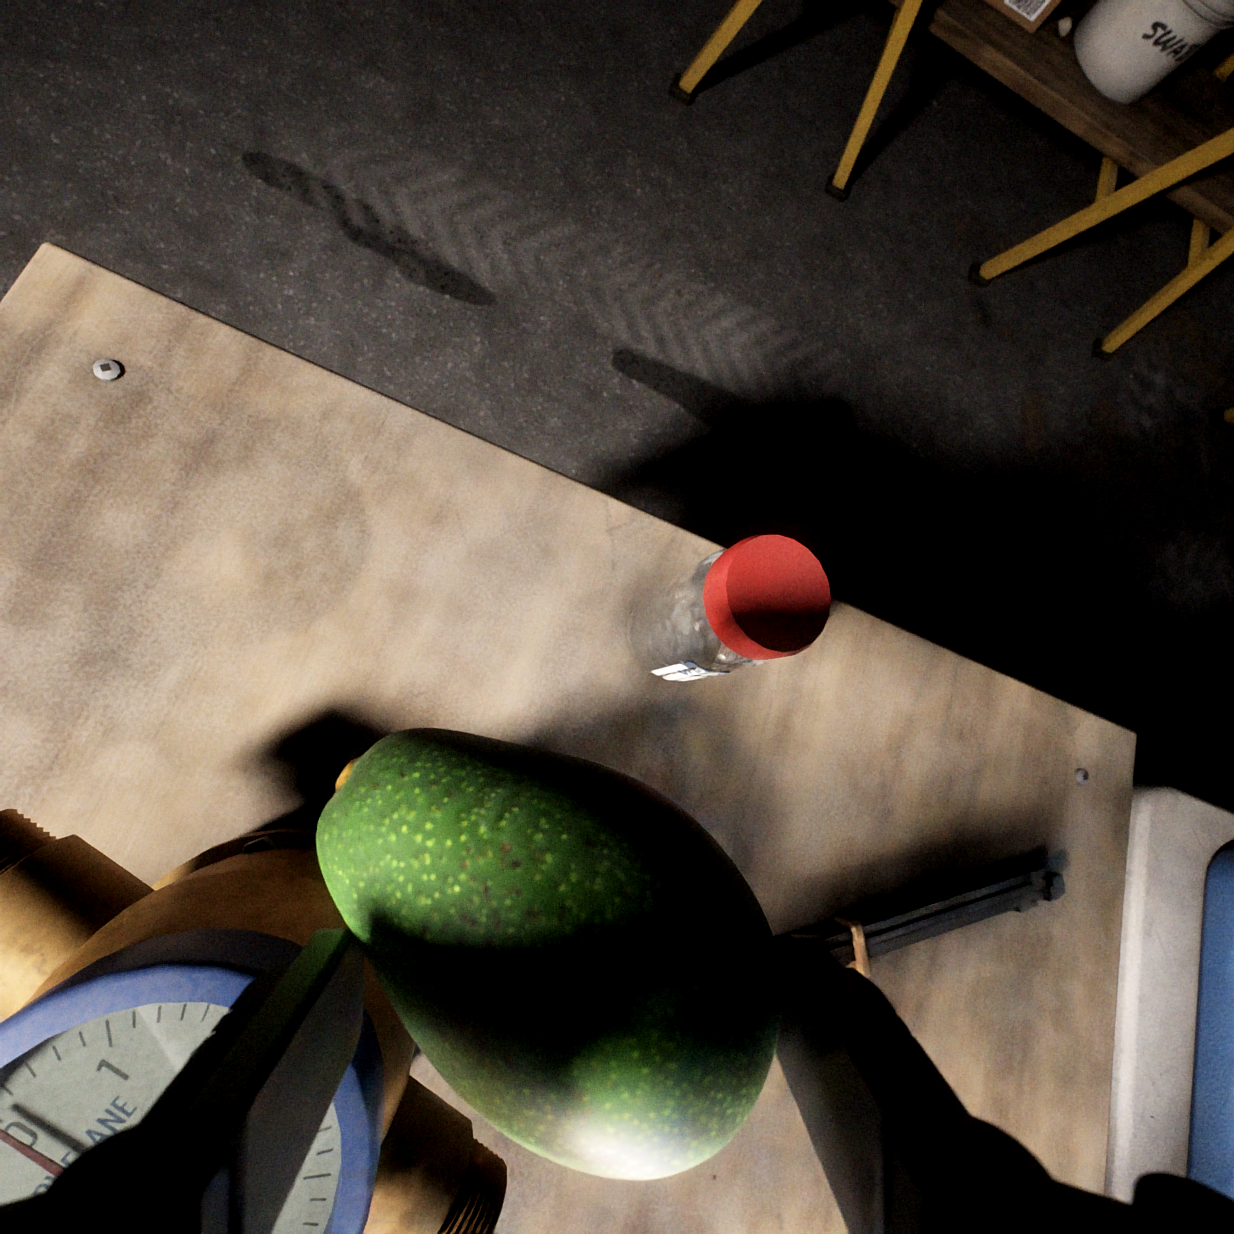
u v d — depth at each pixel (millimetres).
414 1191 177
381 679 272
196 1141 64
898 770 342
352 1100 135
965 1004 329
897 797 338
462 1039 81
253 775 252
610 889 84
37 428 251
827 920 314
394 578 281
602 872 85
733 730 317
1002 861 351
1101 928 363
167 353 269
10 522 243
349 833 99
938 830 343
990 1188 63
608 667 303
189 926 157
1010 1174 63
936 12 1282
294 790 255
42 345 256
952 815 347
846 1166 81
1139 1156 415
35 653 238
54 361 257
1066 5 1407
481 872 86
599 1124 78
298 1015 83
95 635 244
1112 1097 428
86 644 243
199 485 264
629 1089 78
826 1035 88
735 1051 84
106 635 245
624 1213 264
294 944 156
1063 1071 339
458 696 280
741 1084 85
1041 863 359
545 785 96
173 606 254
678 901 86
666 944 82
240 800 249
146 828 239
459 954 82
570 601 303
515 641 292
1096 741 387
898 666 353
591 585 308
